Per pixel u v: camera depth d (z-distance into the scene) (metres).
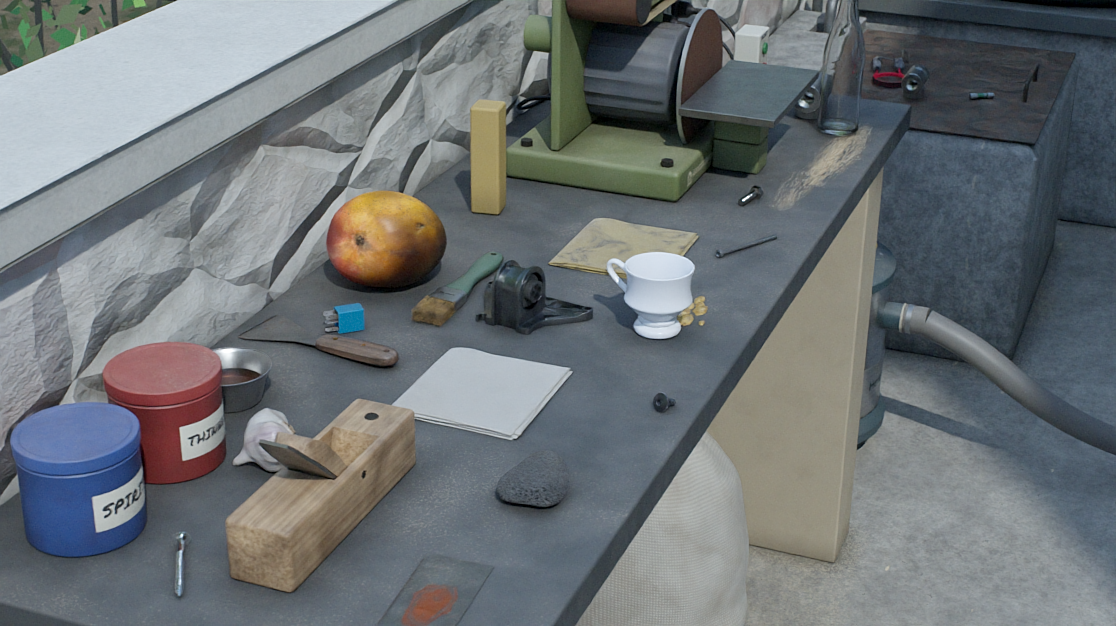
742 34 2.646
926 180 3.608
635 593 2.649
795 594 2.933
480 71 2.569
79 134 1.740
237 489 1.679
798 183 2.458
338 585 1.533
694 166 2.426
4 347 1.631
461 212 2.342
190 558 1.569
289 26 2.107
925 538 3.098
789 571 2.997
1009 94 3.804
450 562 1.567
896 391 3.612
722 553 2.665
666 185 2.372
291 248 2.120
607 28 2.481
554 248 2.232
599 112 2.514
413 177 2.413
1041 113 3.687
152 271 1.843
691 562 2.632
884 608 2.899
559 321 2.024
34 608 1.496
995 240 3.603
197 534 1.605
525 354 1.953
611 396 1.864
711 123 2.553
